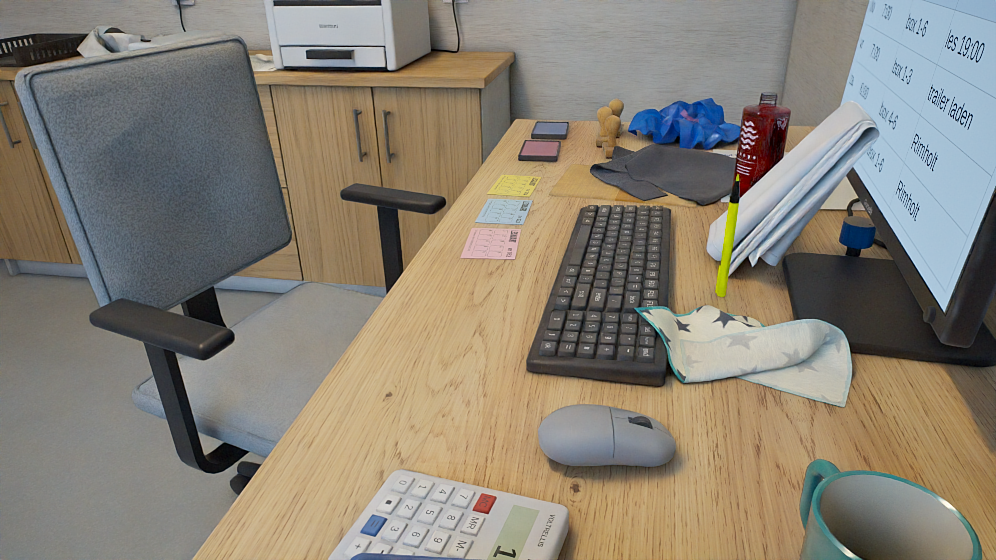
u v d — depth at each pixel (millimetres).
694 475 538
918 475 533
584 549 476
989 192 461
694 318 752
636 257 848
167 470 1626
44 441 1732
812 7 1875
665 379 655
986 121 483
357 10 1920
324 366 1175
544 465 552
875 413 602
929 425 586
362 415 616
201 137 1208
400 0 1968
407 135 2024
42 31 2620
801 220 802
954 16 575
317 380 1136
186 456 1032
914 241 580
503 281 850
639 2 2160
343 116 2037
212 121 1224
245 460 1651
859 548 427
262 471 553
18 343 2167
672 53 2209
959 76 543
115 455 1678
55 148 1001
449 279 859
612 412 554
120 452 1688
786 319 751
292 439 588
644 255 858
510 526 472
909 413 601
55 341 2173
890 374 654
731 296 802
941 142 558
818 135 824
